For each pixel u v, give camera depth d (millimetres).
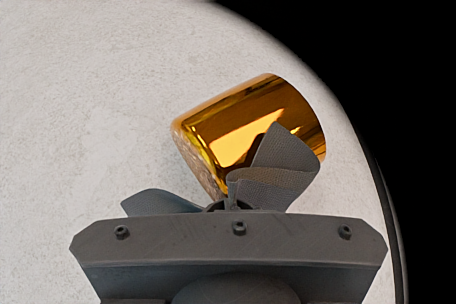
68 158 261
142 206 232
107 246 94
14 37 277
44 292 283
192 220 86
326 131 153
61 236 271
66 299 274
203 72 195
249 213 79
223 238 78
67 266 271
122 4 211
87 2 227
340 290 74
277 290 81
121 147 239
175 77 208
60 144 263
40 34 260
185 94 207
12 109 284
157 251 85
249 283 83
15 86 280
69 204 265
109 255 91
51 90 262
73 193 262
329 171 160
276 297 79
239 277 86
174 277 100
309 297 83
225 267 88
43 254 280
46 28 256
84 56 241
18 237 291
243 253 72
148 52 213
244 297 81
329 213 167
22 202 286
